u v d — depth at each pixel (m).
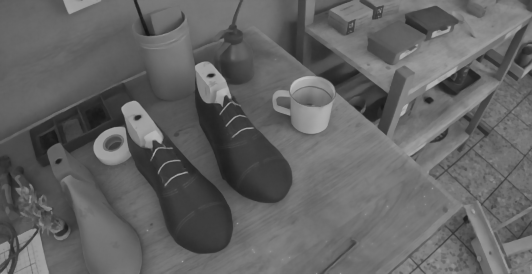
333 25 0.988
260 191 0.546
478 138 1.799
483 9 1.015
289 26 1.076
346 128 0.694
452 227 1.475
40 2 0.619
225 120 0.591
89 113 0.727
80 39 0.726
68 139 0.686
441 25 0.928
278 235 0.555
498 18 1.046
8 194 0.589
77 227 0.570
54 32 0.678
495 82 1.362
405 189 0.598
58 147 0.569
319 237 0.549
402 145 1.163
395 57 0.849
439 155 1.580
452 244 1.423
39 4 0.620
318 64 1.288
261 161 0.568
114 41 0.780
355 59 0.897
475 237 1.355
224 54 0.738
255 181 0.552
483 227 1.357
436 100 1.297
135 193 0.613
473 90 1.331
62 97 0.789
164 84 0.722
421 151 1.452
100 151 0.653
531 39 1.708
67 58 0.735
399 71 0.772
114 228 0.520
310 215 0.575
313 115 0.643
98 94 0.745
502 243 1.398
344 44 0.941
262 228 0.564
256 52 0.862
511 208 1.508
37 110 0.767
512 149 1.738
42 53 0.690
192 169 0.562
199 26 0.892
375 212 0.572
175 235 0.511
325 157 0.650
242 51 0.735
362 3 1.032
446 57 0.900
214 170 0.641
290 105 0.673
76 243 0.551
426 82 0.849
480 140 1.789
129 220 0.579
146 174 0.604
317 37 0.978
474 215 1.398
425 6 1.080
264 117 0.720
